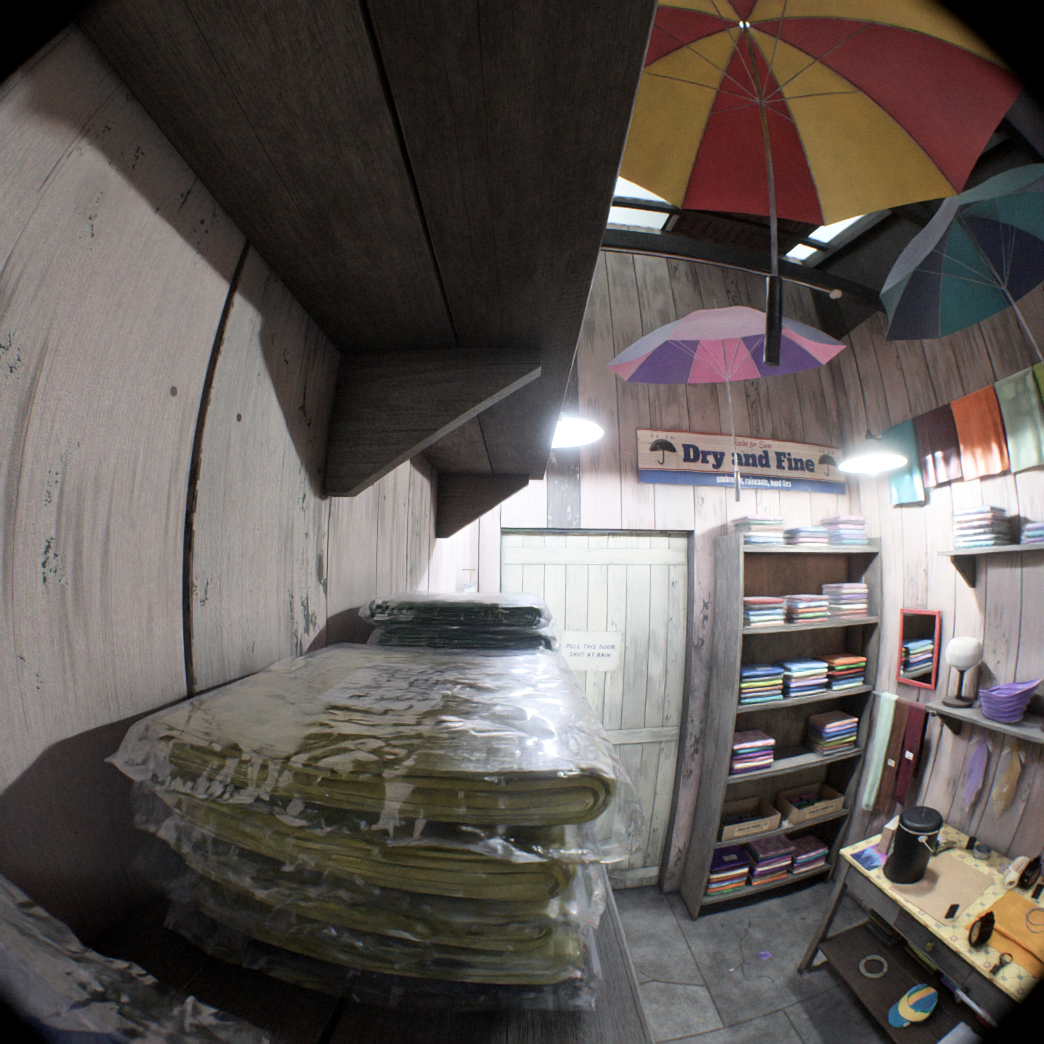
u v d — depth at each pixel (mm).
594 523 2004
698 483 1993
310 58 95
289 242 227
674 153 671
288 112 124
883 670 1624
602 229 231
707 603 1963
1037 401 666
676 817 1886
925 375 1299
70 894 75
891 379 1542
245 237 219
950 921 469
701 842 1718
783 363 1528
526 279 292
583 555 2077
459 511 977
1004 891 413
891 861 837
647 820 1974
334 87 116
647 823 1973
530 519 2010
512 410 581
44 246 76
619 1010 100
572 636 2056
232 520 253
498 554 2002
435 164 177
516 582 2082
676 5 308
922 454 1334
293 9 66
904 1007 404
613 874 1943
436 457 839
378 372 403
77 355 114
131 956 76
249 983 93
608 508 2007
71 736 110
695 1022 896
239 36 70
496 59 110
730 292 2083
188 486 214
